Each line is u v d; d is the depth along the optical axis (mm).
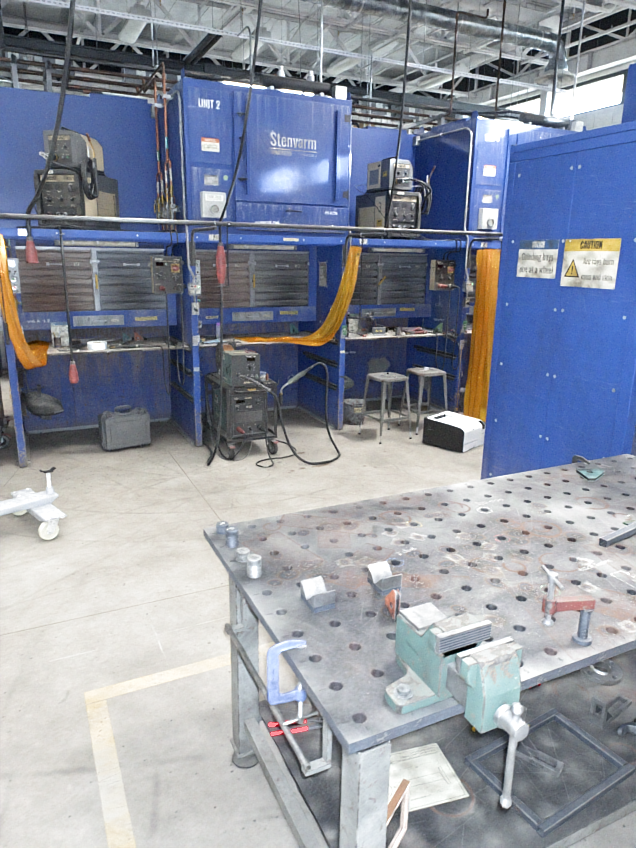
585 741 1997
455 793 1807
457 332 6650
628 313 3433
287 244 5631
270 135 5208
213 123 5001
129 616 3002
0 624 2920
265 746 1976
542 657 1381
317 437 5979
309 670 1324
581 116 11534
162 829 1900
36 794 2014
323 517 2094
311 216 5542
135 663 2661
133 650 2747
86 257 5356
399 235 6054
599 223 3545
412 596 1618
